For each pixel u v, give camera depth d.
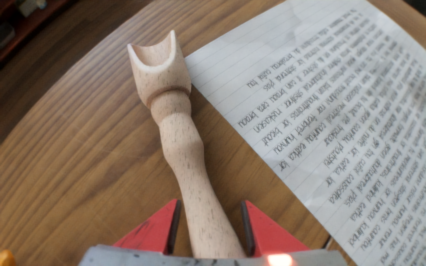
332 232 0.105
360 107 0.136
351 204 0.110
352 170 0.118
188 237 0.108
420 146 0.121
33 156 0.130
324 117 0.134
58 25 1.334
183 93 0.120
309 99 0.140
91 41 1.226
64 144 0.133
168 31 0.171
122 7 1.352
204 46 0.162
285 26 0.169
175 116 0.112
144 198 0.118
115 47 0.167
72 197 0.118
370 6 0.186
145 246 0.072
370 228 0.103
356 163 0.120
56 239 0.107
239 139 0.130
